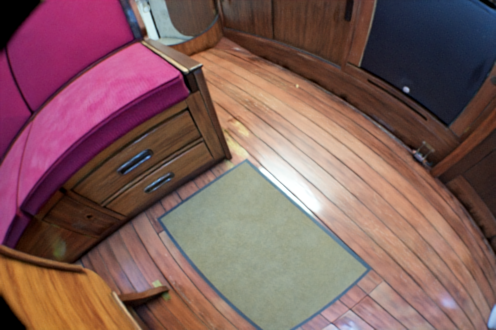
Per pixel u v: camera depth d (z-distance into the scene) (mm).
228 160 740
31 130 334
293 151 753
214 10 984
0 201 180
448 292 424
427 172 691
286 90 937
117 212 538
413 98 604
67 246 426
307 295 494
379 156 736
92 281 212
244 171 705
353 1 439
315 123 821
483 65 239
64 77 410
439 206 613
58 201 324
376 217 616
